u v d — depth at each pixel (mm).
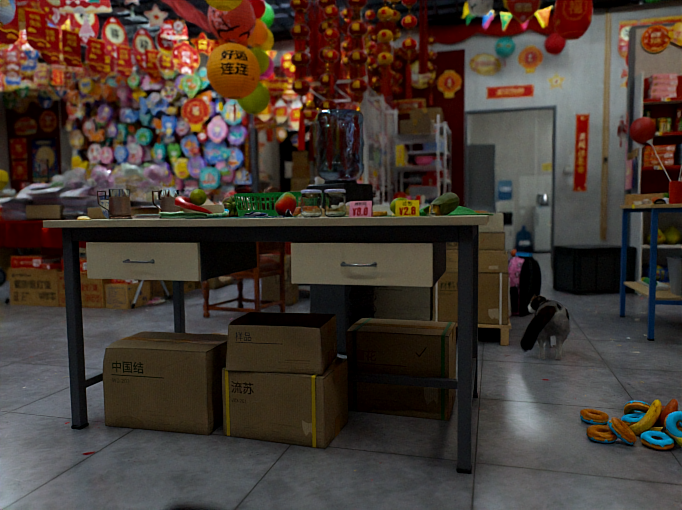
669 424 1789
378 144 5862
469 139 9783
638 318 3859
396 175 6787
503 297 3118
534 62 7106
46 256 4738
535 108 7146
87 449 1811
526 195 10366
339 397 1917
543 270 6997
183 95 6973
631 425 1881
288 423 1822
